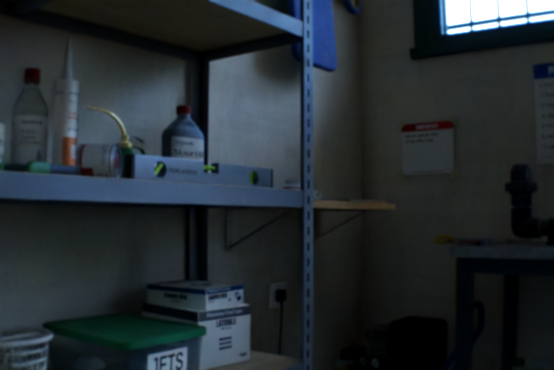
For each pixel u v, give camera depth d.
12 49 1.317
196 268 1.753
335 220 2.367
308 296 1.500
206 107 1.760
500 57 2.176
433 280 2.320
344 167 2.427
